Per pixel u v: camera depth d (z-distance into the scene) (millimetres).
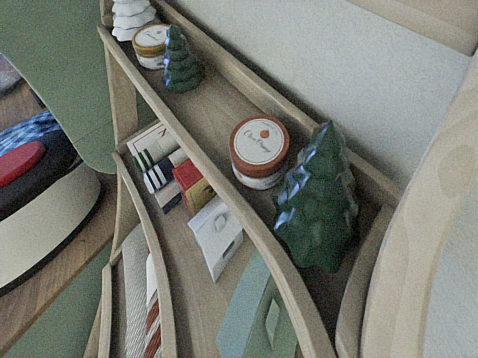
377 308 188
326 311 233
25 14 485
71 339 882
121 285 748
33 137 1002
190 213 540
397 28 223
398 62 235
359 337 209
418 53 219
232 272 484
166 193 517
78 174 754
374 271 186
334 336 228
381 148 289
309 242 233
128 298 652
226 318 396
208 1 443
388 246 173
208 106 385
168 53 373
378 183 262
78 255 788
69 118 605
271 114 363
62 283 765
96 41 585
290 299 229
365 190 281
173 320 453
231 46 446
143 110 740
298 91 359
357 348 207
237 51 438
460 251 267
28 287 776
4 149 976
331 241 234
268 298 377
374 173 270
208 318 459
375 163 305
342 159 210
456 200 139
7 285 764
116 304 733
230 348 370
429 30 151
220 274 483
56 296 767
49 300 759
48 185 692
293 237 239
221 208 467
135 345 617
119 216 726
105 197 865
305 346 226
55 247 781
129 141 594
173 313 456
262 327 368
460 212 248
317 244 224
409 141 259
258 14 357
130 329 631
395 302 178
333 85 305
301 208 224
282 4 315
